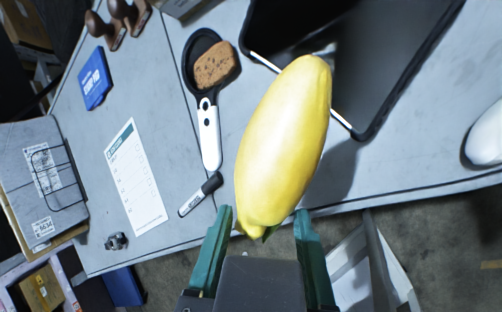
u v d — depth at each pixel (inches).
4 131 18.59
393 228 38.51
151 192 19.88
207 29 11.12
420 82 8.18
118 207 23.31
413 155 9.53
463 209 30.59
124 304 95.04
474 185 8.64
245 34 9.95
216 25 11.27
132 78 15.57
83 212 26.03
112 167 21.02
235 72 12.18
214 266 5.38
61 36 23.92
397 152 9.89
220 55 11.17
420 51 7.01
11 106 25.84
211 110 13.46
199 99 13.47
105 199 23.89
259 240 55.39
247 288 2.94
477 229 30.58
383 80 8.05
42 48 57.12
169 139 16.62
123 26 13.29
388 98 8.18
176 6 10.41
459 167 8.67
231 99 13.09
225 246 6.44
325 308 4.24
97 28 12.38
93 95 17.39
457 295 36.10
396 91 7.89
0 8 51.01
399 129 9.39
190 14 11.38
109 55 15.48
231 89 12.79
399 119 9.20
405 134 9.34
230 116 13.64
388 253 34.28
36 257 23.22
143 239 23.42
